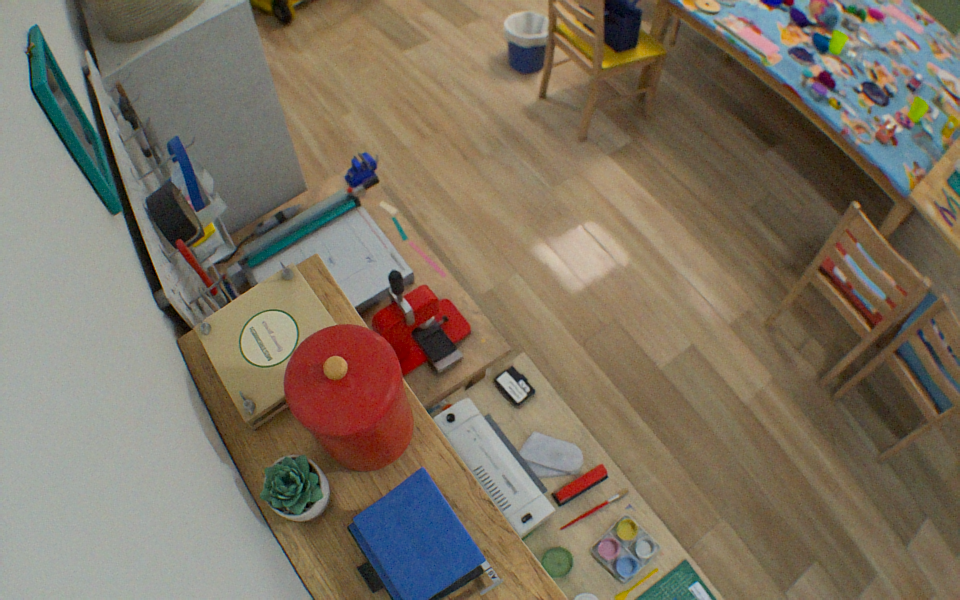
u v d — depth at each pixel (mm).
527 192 2780
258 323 709
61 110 553
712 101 3099
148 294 709
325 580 599
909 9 2556
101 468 290
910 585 1881
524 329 2460
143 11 1121
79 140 599
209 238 1215
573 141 2931
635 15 2438
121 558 248
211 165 1553
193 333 735
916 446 2164
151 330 620
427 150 2909
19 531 172
